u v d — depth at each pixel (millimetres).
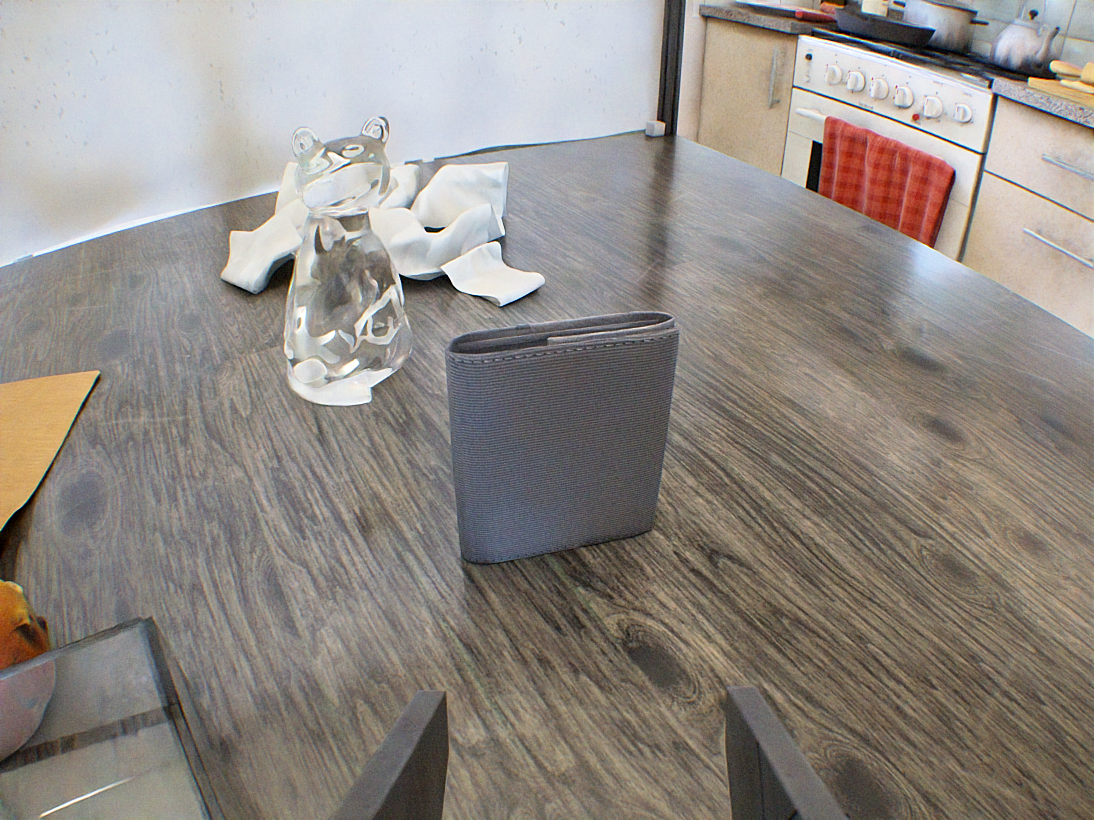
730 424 402
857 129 1458
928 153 1364
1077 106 1008
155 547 313
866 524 337
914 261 613
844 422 406
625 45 860
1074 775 216
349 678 264
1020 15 1505
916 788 221
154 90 617
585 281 546
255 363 446
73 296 535
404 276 550
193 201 698
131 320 496
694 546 326
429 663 272
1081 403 430
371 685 262
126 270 574
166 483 350
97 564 300
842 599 299
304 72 691
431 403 413
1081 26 1380
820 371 450
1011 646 270
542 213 665
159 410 403
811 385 437
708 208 692
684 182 758
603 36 830
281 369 441
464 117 809
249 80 660
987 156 1243
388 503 345
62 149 593
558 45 812
